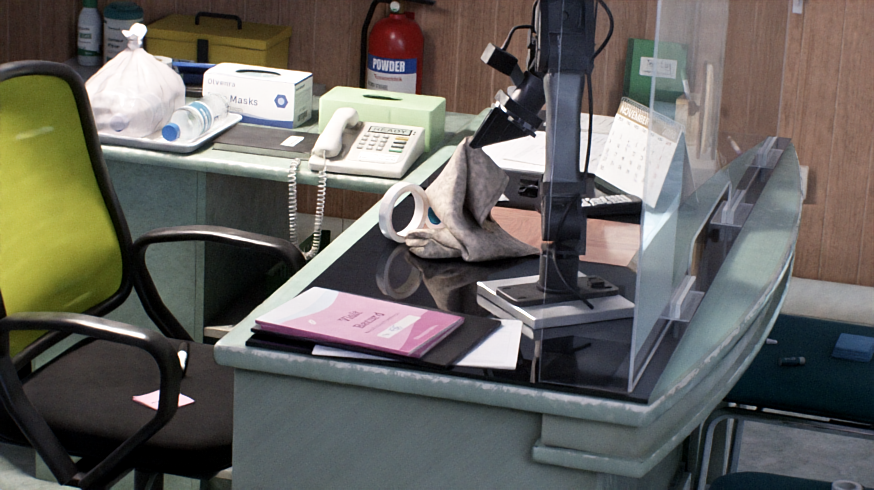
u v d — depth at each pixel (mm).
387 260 3751
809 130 5805
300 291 3603
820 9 5715
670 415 3344
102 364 4102
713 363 3426
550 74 3548
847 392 4119
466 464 3345
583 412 3225
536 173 4310
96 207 4218
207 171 4379
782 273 3862
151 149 4414
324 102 4523
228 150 4428
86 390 3978
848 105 5760
